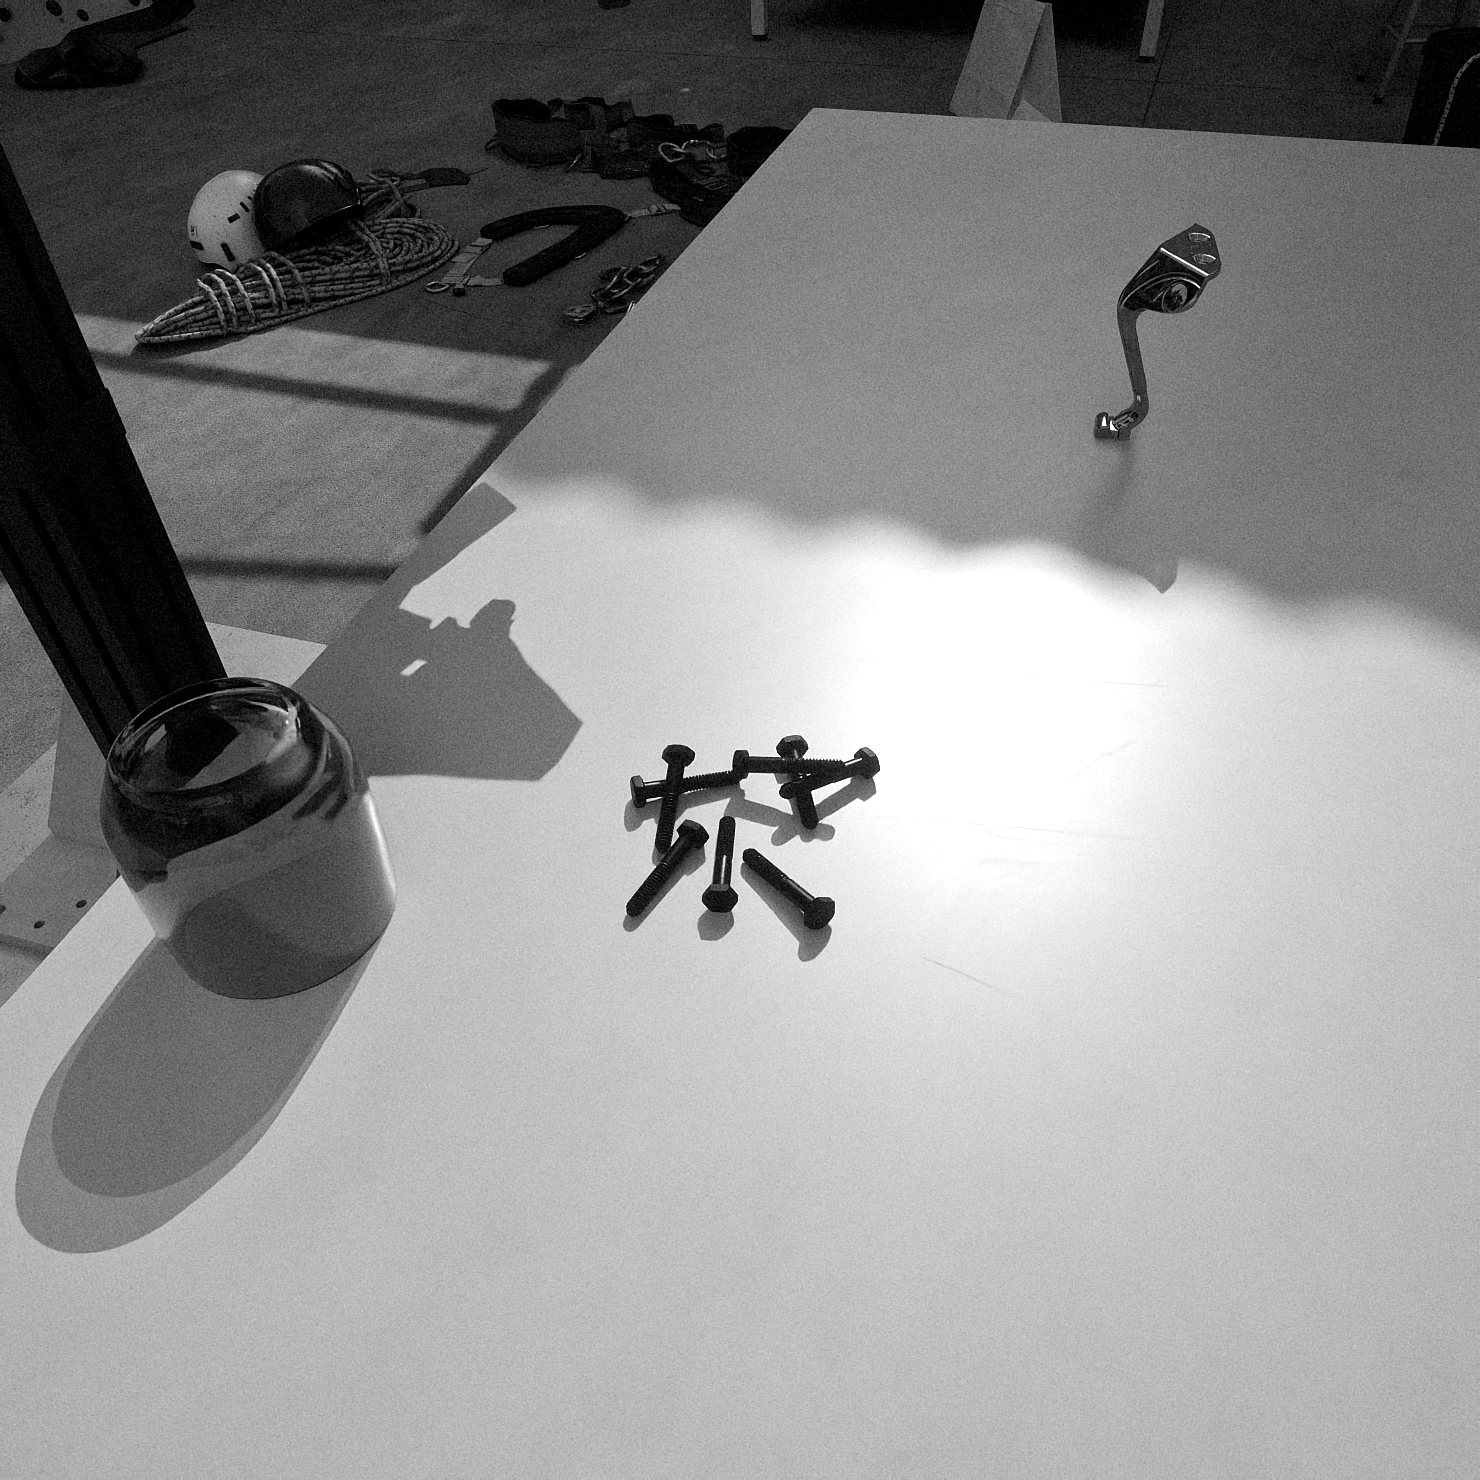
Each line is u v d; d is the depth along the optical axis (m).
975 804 0.445
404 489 2.079
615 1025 0.378
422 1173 0.343
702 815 0.444
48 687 1.706
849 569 0.558
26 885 0.794
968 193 0.923
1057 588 0.543
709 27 4.465
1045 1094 0.356
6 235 0.549
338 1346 0.309
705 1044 0.372
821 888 0.417
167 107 3.876
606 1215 0.333
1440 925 0.398
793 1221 0.330
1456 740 0.463
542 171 3.305
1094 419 0.657
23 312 0.556
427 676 0.509
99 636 0.664
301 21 4.721
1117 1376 0.299
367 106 3.821
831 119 1.072
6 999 0.739
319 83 4.039
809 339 0.741
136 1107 0.362
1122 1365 0.300
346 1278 0.322
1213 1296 0.312
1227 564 0.553
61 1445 0.294
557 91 3.887
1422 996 0.378
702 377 0.707
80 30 0.608
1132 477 0.611
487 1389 0.300
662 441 0.652
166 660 0.688
